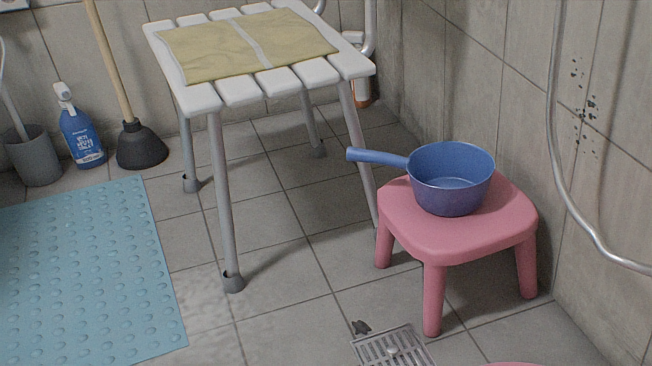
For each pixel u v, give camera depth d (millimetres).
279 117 1846
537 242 1235
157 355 1150
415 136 1720
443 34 1375
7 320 1232
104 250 1390
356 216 1462
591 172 1002
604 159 962
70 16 1514
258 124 1817
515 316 1201
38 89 1584
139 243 1405
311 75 1089
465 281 1281
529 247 1153
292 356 1142
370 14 1143
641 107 854
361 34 1746
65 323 1220
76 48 1561
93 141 1625
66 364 1141
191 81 1074
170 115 1754
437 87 1486
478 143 1361
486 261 1326
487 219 1115
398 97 1763
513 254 1341
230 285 1260
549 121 860
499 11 1130
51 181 1606
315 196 1529
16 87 1562
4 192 1584
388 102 1857
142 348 1165
